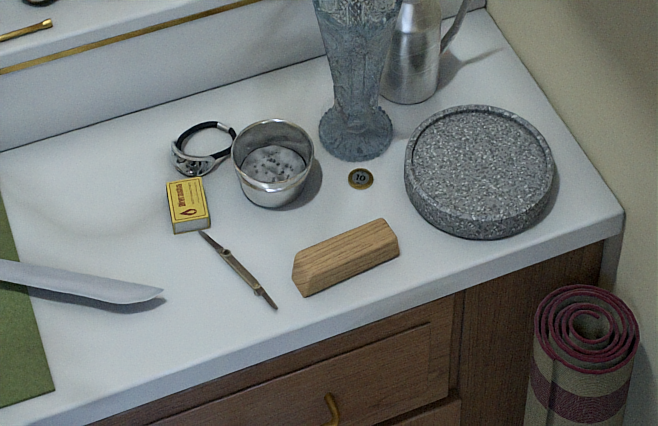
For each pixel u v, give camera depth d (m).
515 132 1.546
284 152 1.530
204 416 1.440
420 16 1.550
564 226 1.489
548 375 1.477
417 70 1.581
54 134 1.571
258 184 1.477
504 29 1.690
